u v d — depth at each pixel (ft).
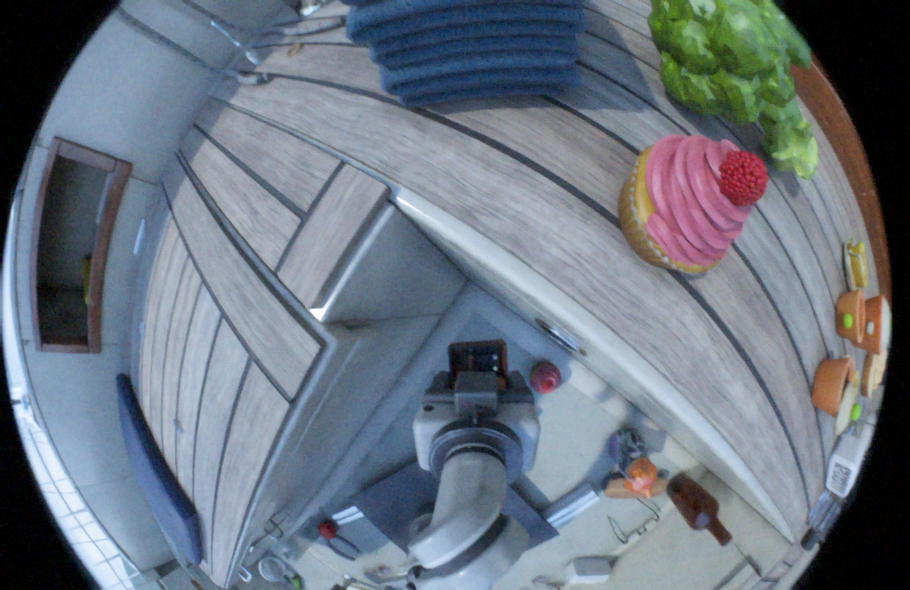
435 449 0.536
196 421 0.614
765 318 0.292
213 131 0.627
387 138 0.460
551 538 1.485
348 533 2.016
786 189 0.247
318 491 2.078
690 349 0.343
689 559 0.786
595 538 1.539
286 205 0.515
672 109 0.336
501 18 0.214
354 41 0.244
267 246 0.518
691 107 0.280
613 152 0.374
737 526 0.611
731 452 0.317
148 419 0.781
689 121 0.328
